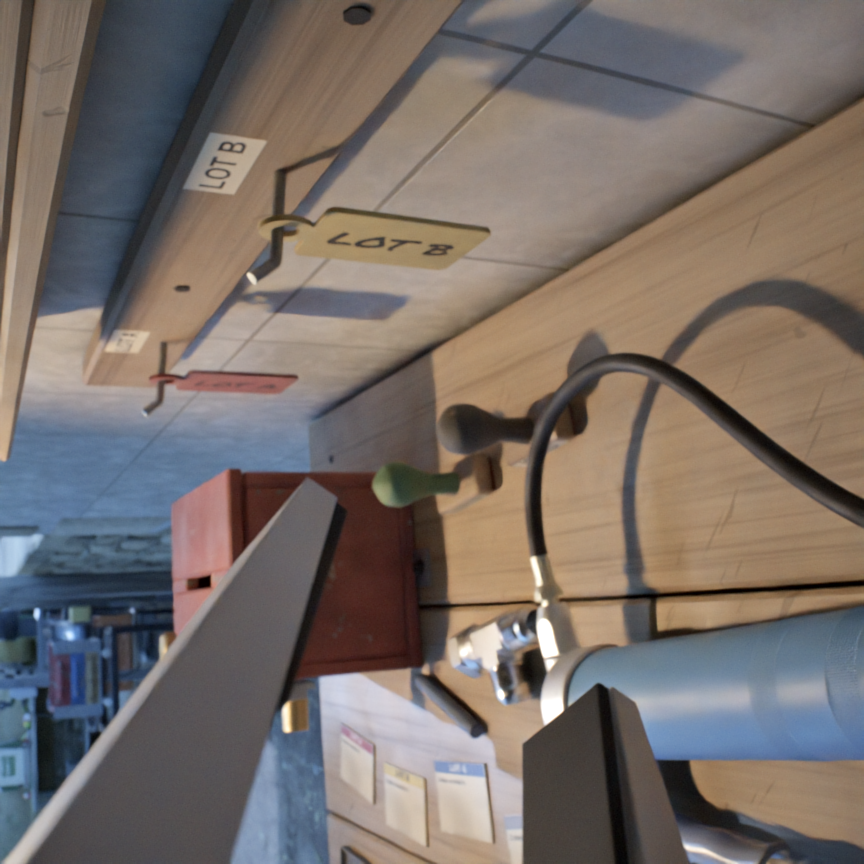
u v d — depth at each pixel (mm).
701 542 457
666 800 101
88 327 638
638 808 96
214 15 308
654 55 349
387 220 369
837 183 385
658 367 411
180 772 61
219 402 898
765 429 421
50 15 155
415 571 732
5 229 244
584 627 543
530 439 568
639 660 420
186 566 821
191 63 335
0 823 8910
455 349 697
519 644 567
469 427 539
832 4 319
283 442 1140
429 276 584
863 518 323
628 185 466
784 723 335
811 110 397
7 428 492
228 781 63
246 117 332
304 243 387
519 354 615
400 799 764
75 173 413
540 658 585
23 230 243
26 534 2080
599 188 468
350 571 724
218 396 873
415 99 372
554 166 441
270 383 626
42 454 1116
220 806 61
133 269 477
